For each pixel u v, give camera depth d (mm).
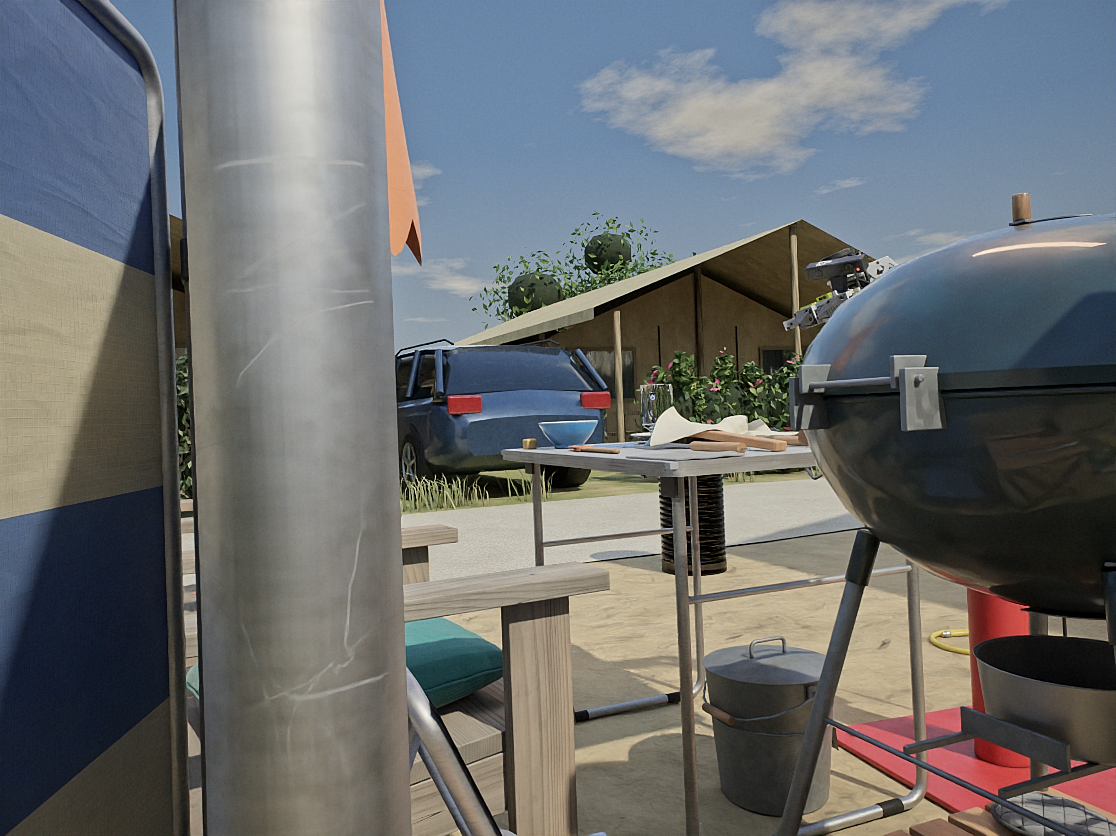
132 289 729
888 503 861
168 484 779
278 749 83
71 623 608
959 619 2902
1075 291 720
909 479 814
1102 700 852
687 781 1377
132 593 707
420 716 581
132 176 741
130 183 736
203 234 85
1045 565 780
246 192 83
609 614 3152
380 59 94
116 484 686
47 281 592
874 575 1543
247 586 83
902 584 3478
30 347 566
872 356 829
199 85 85
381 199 93
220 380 84
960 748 1805
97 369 659
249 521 83
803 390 874
